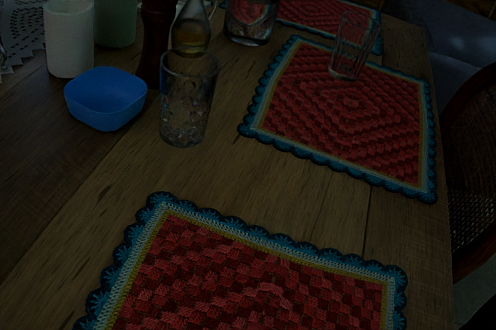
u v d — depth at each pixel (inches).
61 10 23.70
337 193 21.78
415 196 22.47
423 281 18.45
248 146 23.17
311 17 38.65
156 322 14.65
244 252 17.77
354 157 24.01
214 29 33.05
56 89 23.69
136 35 30.12
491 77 29.89
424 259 19.46
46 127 21.17
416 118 29.03
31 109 21.98
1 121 20.81
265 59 30.86
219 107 25.31
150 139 22.07
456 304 55.15
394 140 26.16
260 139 23.46
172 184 20.05
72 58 23.50
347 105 28.30
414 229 20.84
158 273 16.21
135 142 21.68
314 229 19.67
